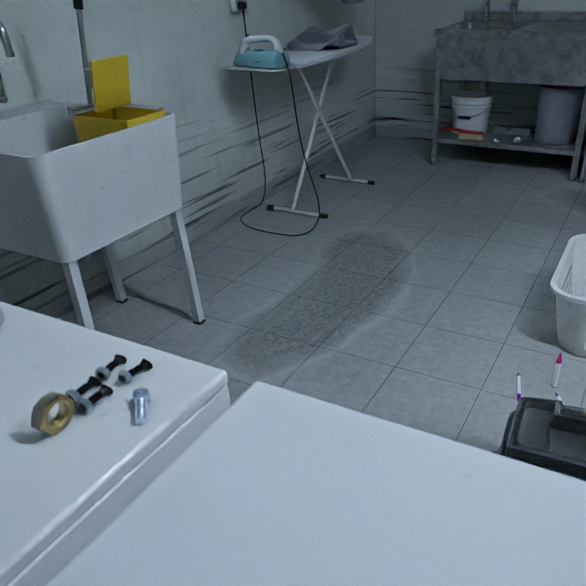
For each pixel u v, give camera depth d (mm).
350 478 558
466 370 2044
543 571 468
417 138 4644
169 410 651
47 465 584
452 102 3996
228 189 3255
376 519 516
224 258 2882
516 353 2123
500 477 554
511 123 4277
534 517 513
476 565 474
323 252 2909
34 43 2087
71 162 1622
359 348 2178
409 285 2589
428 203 3453
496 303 2434
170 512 529
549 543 490
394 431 612
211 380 696
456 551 486
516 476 554
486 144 3849
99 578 474
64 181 1619
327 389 1974
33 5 2053
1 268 2165
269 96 3401
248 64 2720
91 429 628
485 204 3413
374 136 4775
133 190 1855
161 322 2378
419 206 3415
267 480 559
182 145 2859
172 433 647
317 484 553
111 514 585
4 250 2160
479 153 4306
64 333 795
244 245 3009
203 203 3093
